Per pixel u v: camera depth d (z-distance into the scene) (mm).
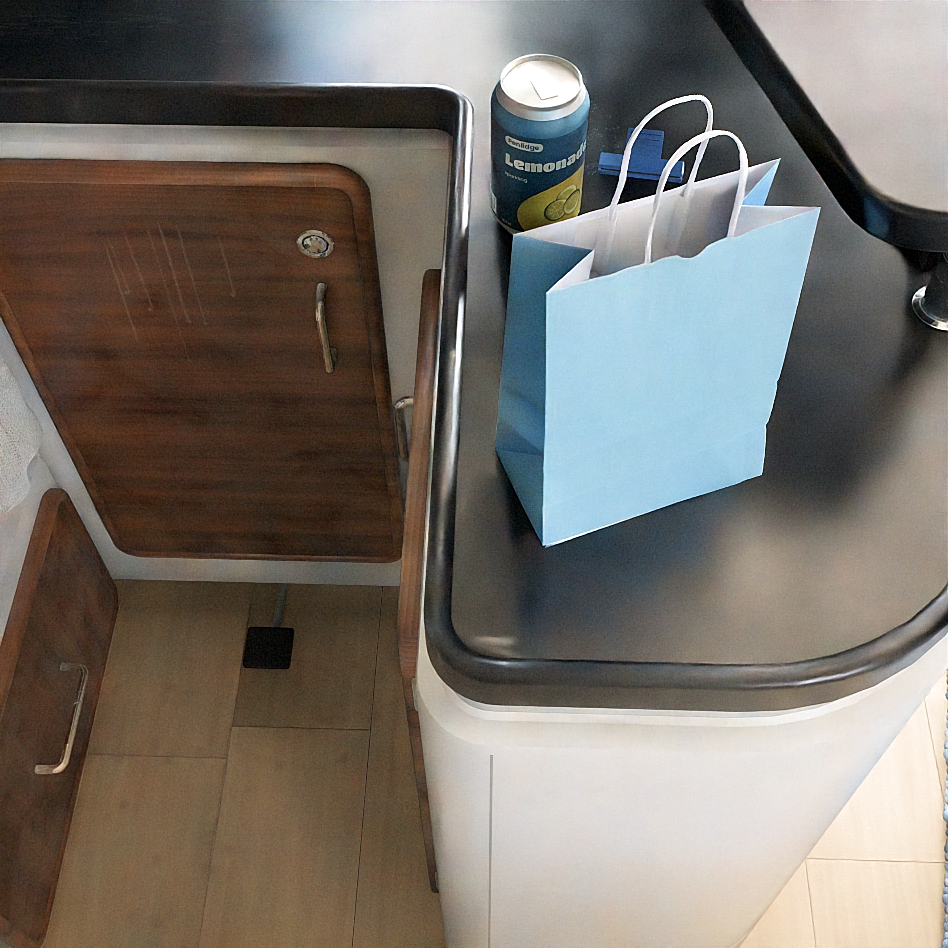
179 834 1565
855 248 874
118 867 1542
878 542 735
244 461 1406
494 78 986
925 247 673
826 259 868
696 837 858
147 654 1709
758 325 654
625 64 994
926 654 757
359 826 1568
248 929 1497
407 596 853
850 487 758
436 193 1073
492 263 869
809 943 1481
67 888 1527
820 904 1507
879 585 719
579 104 793
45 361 1264
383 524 1512
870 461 769
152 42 1017
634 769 751
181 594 1763
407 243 1126
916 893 1513
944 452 772
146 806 1586
